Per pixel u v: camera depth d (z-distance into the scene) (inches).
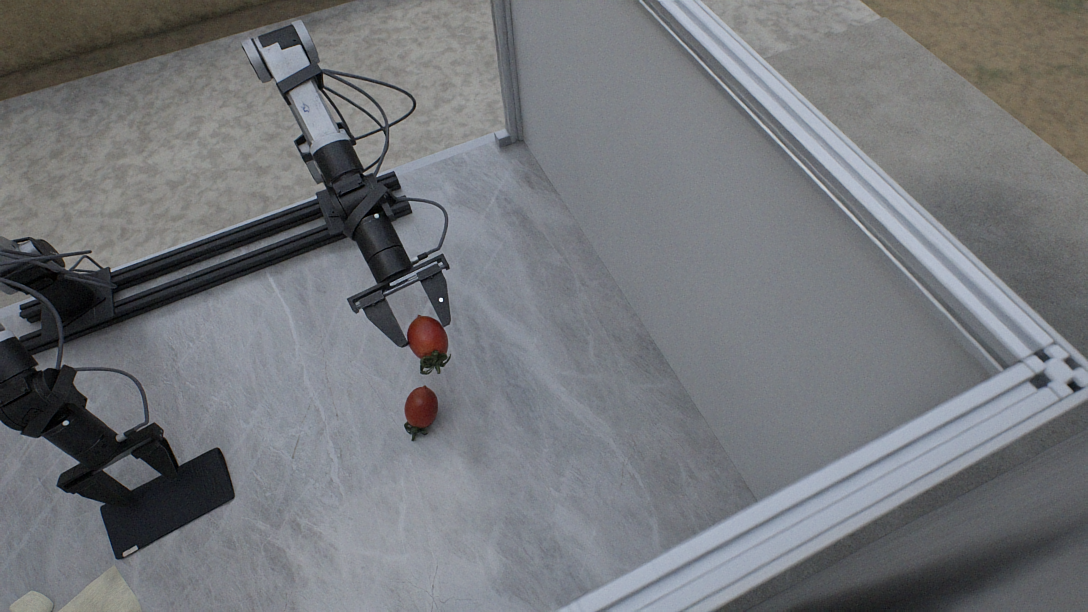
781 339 27.06
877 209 17.51
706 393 37.74
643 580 12.62
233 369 43.34
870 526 62.06
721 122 24.77
